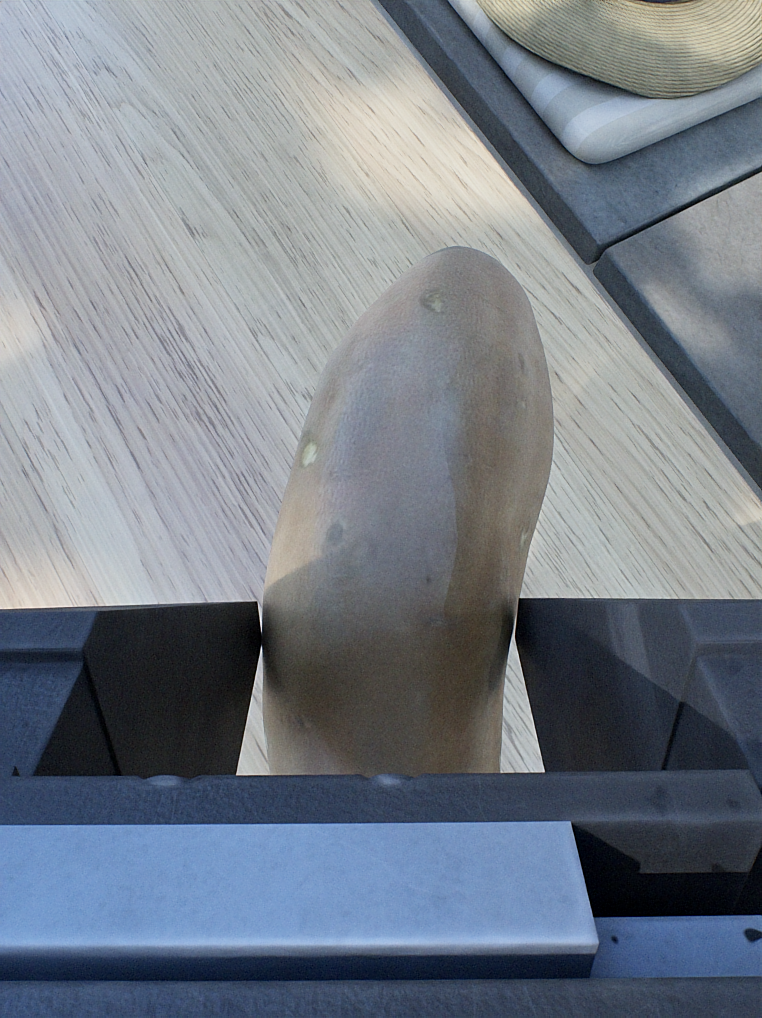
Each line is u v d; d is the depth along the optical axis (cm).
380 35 41.1
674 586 32.5
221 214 36.3
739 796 5.2
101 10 39.7
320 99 39.2
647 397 35.4
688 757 7.1
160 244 35.5
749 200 79.4
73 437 32.0
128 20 39.7
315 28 40.8
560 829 5.1
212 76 39.0
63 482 31.3
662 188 78.7
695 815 5.1
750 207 79.1
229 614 13.2
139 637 8.4
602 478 33.8
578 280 37.2
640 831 5.2
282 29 40.6
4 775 5.5
